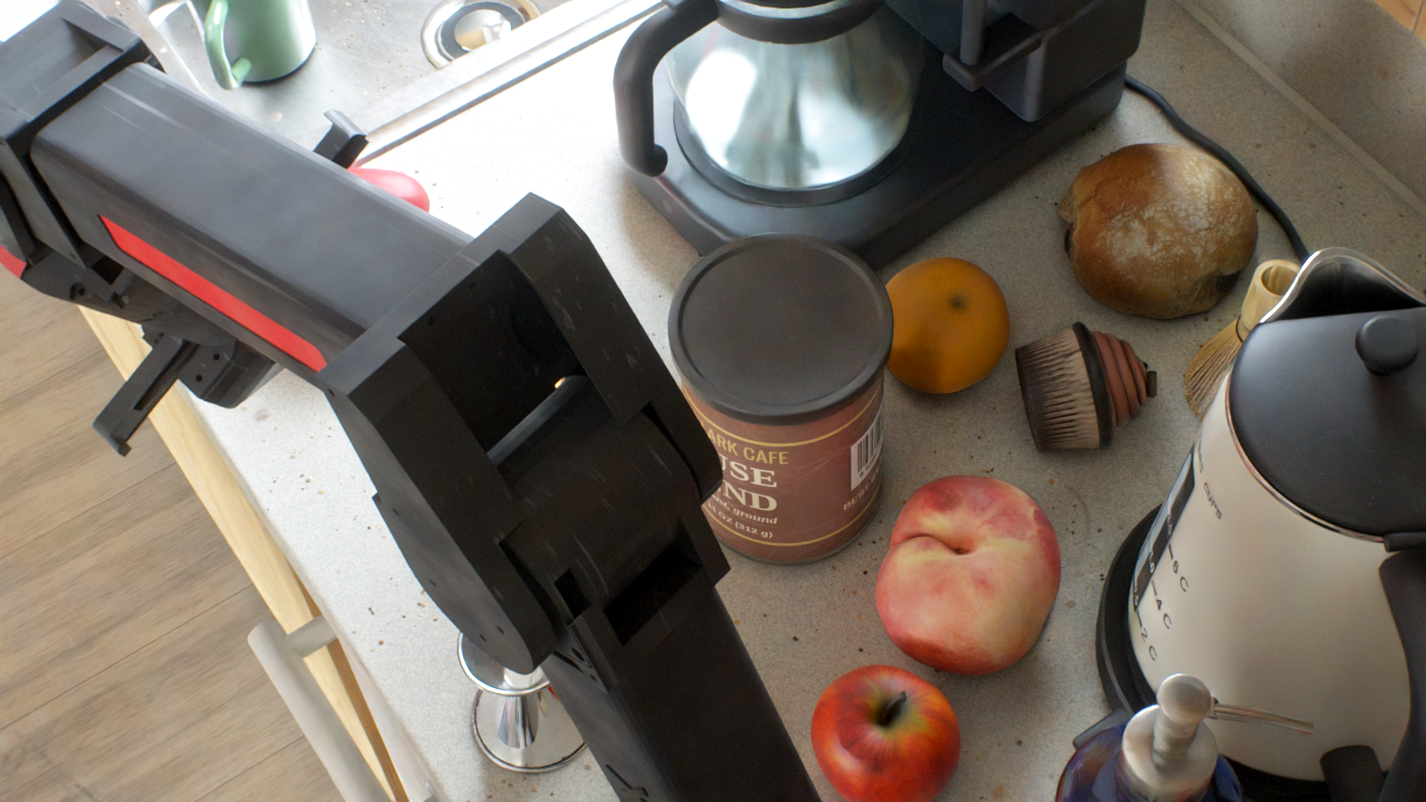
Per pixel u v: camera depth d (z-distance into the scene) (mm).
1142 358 1092
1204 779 763
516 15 1499
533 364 612
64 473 2184
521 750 972
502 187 1176
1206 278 1082
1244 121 1177
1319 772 918
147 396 894
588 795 971
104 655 2064
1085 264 1094
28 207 717
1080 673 994
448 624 1024
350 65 1480
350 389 558
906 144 1120
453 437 573
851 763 919
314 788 1974
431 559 608
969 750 975
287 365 639
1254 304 1004
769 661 1005
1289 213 1140
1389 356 793
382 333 570
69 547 2134
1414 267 1116
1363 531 787
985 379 1089
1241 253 1089
